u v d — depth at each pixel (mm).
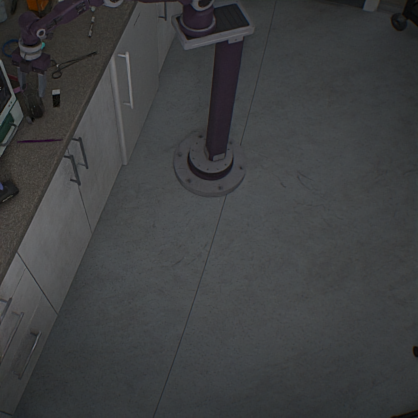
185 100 2759
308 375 1892
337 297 2038
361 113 2508
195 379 1981
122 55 1939
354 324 1959
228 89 1961
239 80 2769
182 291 2196
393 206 2201
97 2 1433
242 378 1945
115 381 2038
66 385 2064
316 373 1889
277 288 2118
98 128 1996
